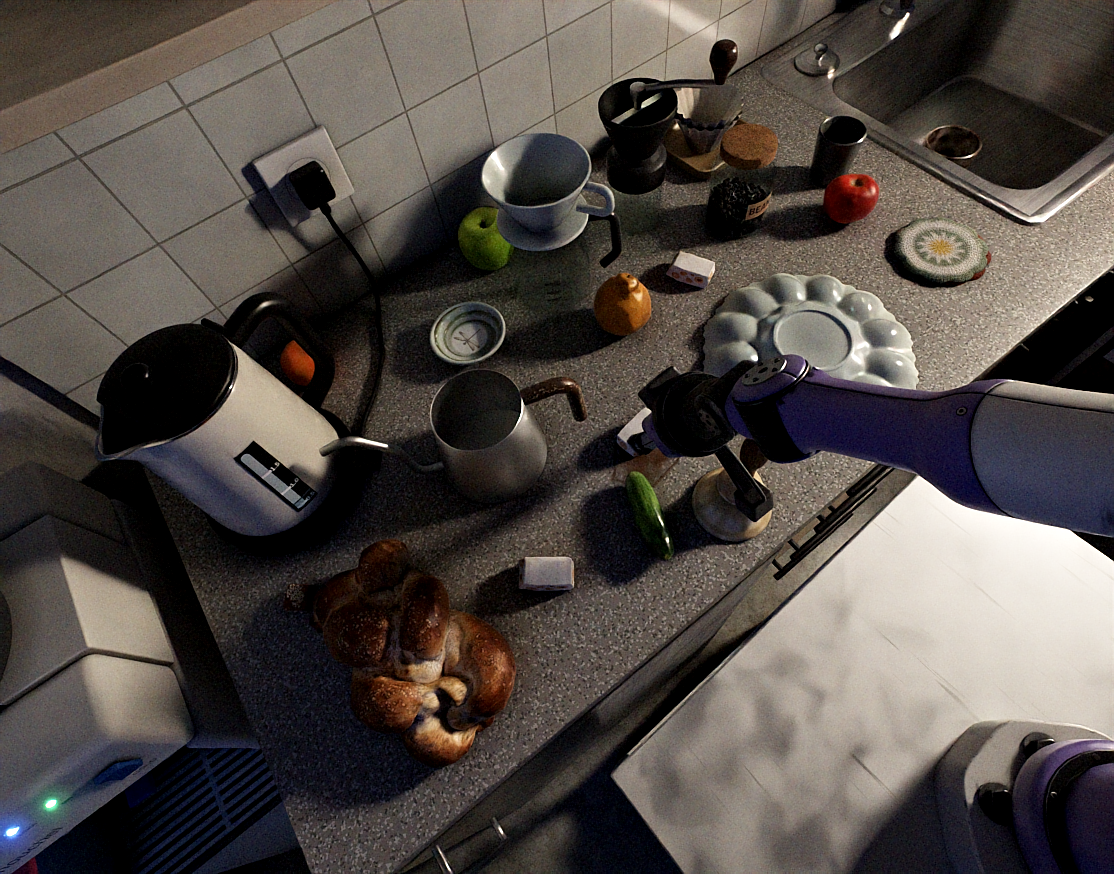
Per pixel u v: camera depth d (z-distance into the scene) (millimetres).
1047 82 1076
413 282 824
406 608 544
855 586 548
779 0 917
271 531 627
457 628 559
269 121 597
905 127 1113
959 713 494
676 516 633
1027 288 721
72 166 527
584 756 1332
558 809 1290
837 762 486
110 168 544
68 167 526
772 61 966
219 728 624
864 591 545
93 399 686
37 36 362
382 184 722
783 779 484
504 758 543
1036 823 378
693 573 604
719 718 509
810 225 801
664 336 741
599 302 710
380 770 548
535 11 688
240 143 594
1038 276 728
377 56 616
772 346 686
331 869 517
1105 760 389
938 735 488
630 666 569
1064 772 387
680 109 855
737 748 498
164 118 543
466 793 533
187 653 659
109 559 638
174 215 603
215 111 563
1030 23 1054
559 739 623
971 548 554
